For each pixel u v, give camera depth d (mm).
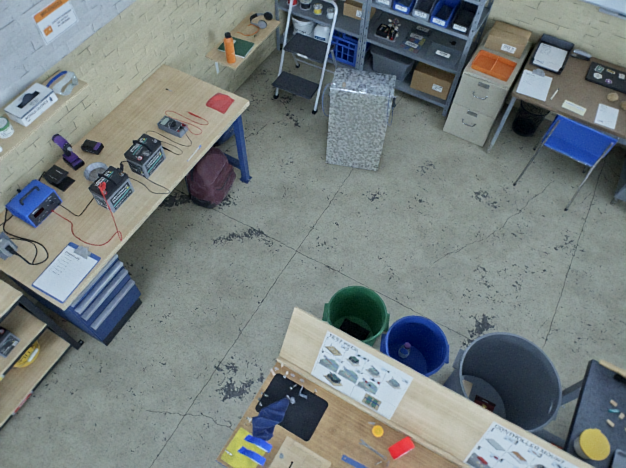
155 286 3615
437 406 2106
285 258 3752
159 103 3387
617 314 3551
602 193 4118
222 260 3736
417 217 3964
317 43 4339
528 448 1989
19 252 2767
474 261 3762
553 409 2556
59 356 3201
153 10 3275
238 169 4192
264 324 3476
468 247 3826
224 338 3418
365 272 3700
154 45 3434
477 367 3177
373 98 3536
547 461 1975
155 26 3359
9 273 2698
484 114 4079
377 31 4310
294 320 2265
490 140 4406
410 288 3637
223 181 3780
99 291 2842
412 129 4460
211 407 3177
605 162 4294
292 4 4561
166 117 3257
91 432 3086
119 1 2990
